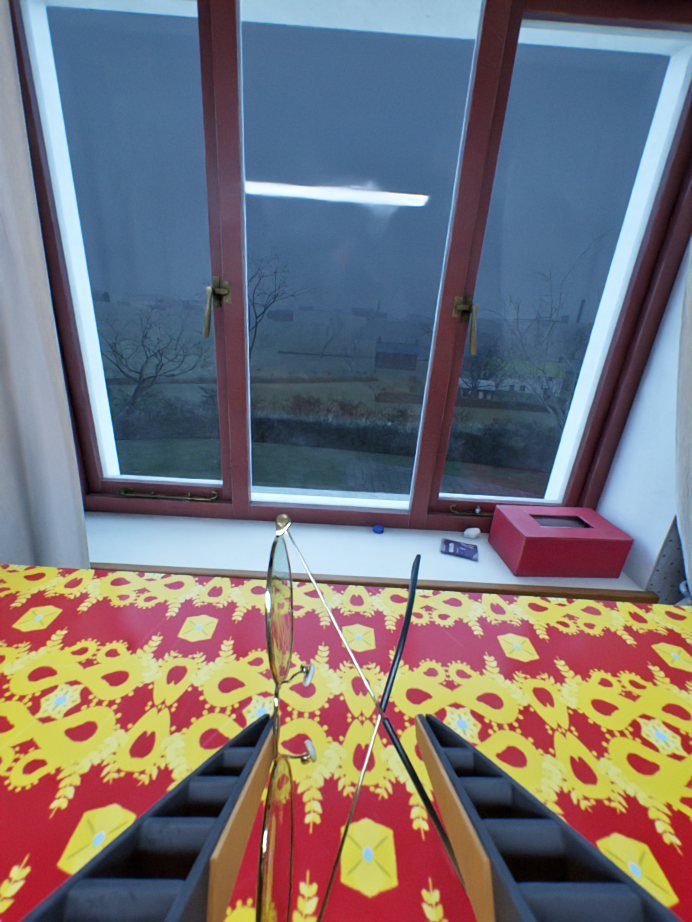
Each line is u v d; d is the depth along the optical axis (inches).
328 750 13.02
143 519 39.30
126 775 11.97
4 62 16.43
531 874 2.69
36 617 17.68
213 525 39.04
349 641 17.48
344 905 9.60
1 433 23.56
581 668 16.86
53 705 13.89
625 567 35.41
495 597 20.96
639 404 34.89
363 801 11.70
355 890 9.87
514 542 34.23
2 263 21.89
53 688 14.50
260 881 3.56
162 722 13.56
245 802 3.23
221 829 2.75
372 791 11.96
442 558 36.00
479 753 3.86
